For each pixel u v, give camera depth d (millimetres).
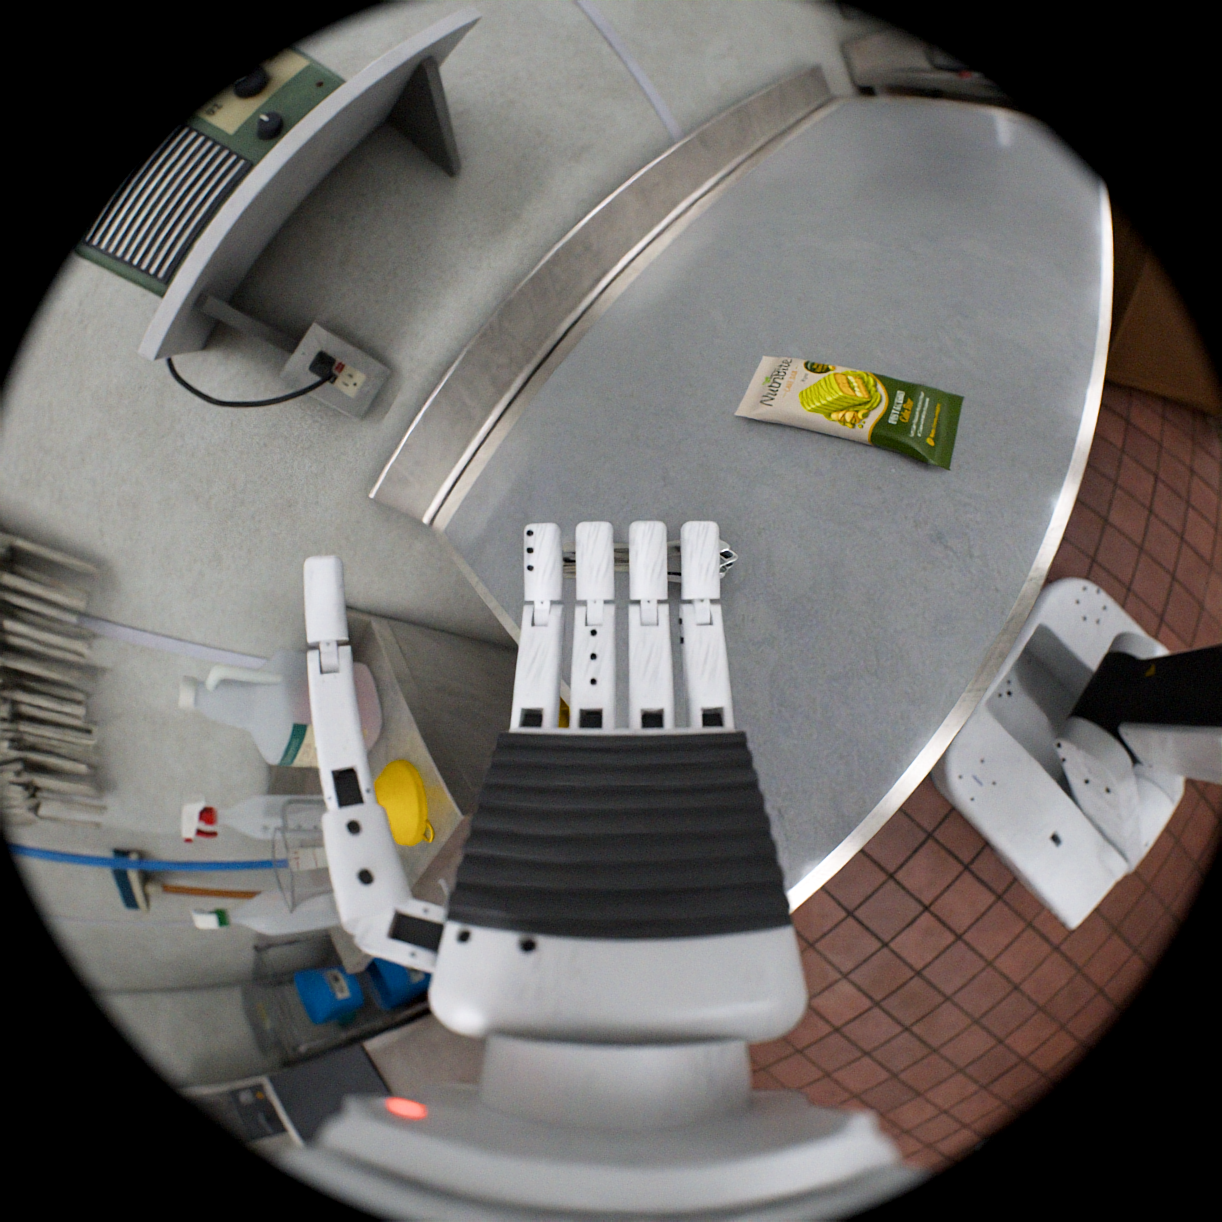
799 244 345
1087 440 161
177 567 364
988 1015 439
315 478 463
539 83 252
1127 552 543
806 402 280
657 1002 52
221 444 341
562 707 779
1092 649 401
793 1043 705
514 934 64
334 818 80
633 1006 51
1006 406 205
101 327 139
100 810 286
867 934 742
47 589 173
